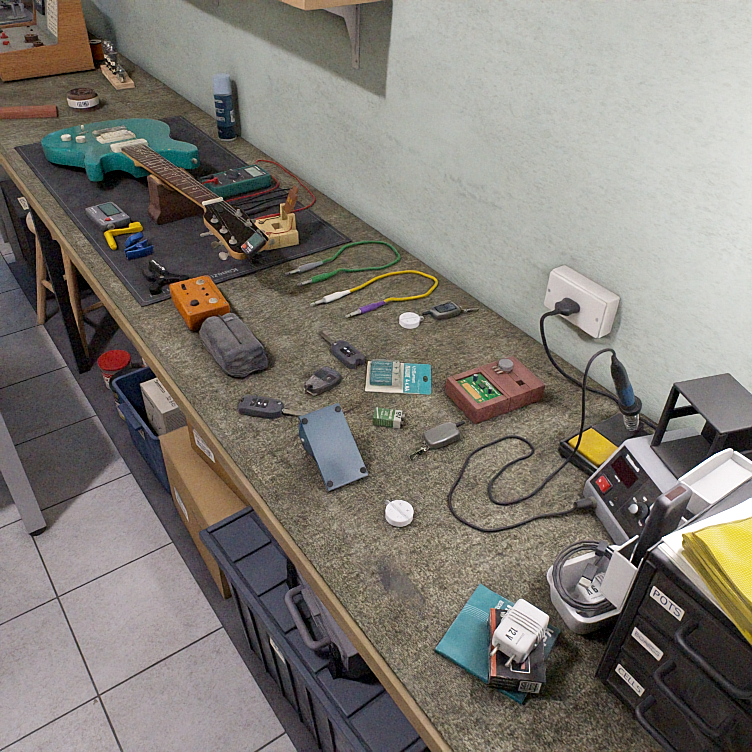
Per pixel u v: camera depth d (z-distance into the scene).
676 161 0.969
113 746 1.516
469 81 1.237
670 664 0.688
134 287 1.424
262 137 1.962
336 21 1.494
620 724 0.776
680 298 1.039
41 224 2.121
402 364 1.254
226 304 1.312
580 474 1.062
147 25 2.368
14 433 2.239
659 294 1.067
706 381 0.893
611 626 0.867
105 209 1.639
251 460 1.068
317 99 1.662
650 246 1.050
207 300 1.320
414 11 1.289
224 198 1.742
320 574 0.917
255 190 1.781
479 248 1.370
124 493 2.060
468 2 1.176
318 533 0.966
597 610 0.820
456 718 0.776
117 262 1.497
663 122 0.964
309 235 1.607
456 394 1.163
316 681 1.252
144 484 2.081
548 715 0.781
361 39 1.446
